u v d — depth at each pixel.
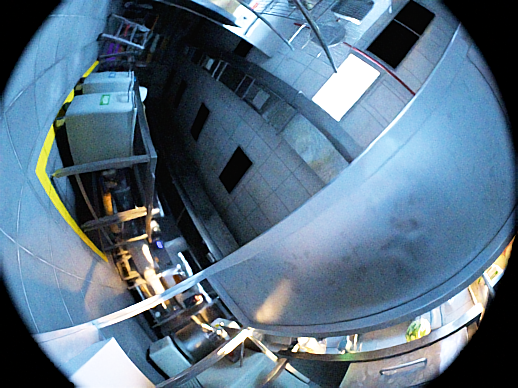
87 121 0.525
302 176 2.741
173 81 5.530
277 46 2.288
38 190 0.201
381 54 1.189
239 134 3.527
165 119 5.612
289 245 0.358
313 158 2.218
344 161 1.916
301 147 2.308
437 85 0.069
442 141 0.107
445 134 0.098
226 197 4.269
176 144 5.067
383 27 0.892
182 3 0.740
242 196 3.848
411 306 0.133
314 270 0.321
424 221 0.150
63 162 0.532
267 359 0.484
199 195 4.298
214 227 3.909
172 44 4.544
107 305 0.585
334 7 0.442
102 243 1.389
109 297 0.727
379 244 0.216
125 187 2.717
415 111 0.116
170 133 5.246
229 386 0.291
